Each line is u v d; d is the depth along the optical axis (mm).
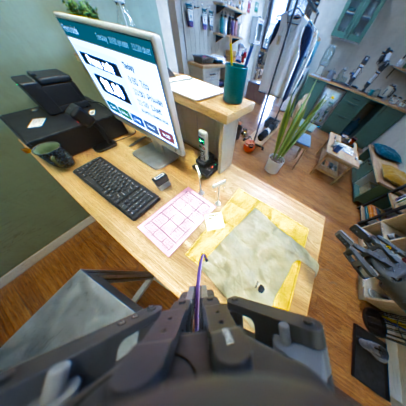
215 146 626
